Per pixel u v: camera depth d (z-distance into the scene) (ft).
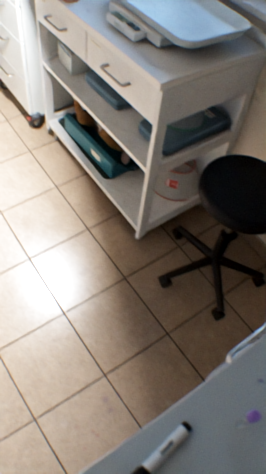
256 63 4.278
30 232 5.898
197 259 5.868
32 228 5.942
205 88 4.066
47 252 5.726
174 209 5.793
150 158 4.444
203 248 5.577
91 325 5.147
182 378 4.835
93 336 5.063
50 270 5.561
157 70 3.723
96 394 4.640
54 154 6.866
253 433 1.817
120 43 3.968
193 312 5.371
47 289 5.389
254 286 5.679
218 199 4.140
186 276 5.687
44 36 5.515
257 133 4.978
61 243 5.836
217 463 1.728
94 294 5.408
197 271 5.750
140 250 5.878
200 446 1.769
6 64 6.669
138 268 5.700
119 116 5.181
